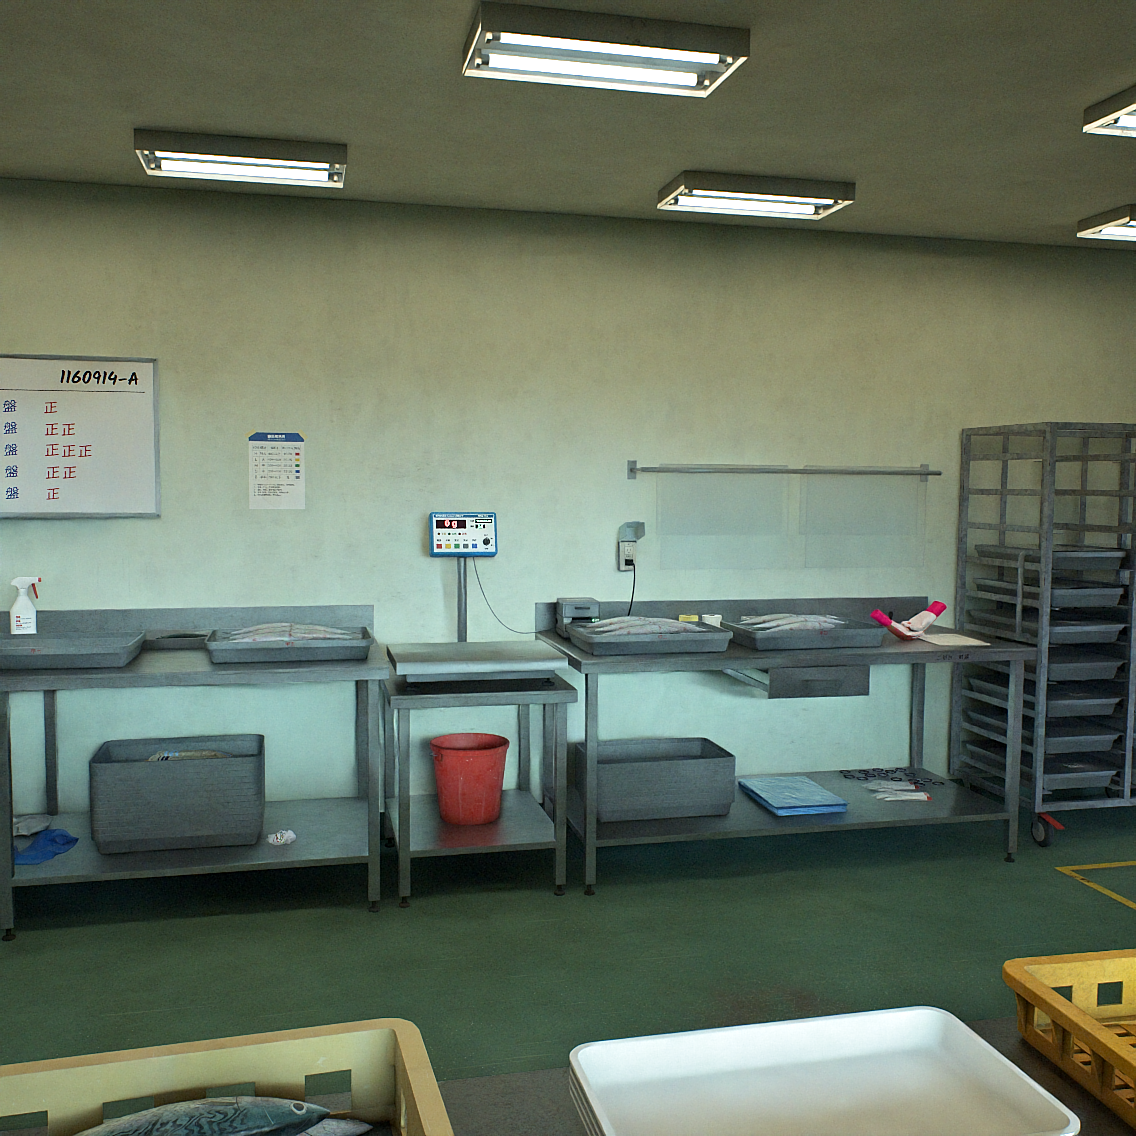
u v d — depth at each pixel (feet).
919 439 16.533
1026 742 15.456
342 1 8.427
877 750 16.765
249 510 14.440
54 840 12.859
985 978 11.082
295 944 11.751
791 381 16.004
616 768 13.753
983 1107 3.501
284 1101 3.229
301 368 14.453
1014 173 12.911
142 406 13.997
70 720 14.139
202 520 14.318
